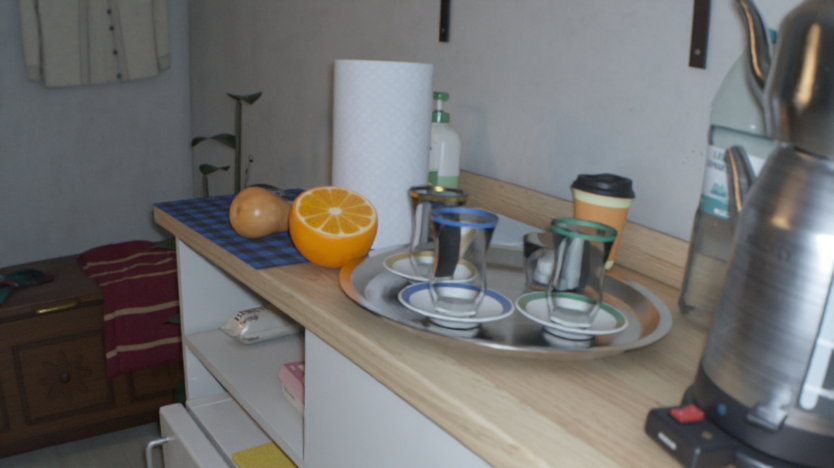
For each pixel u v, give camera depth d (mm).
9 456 1976
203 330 1237
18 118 1953
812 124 329
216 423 1189
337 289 731
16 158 2012
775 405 400
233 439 1145
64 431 2022
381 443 654
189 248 1151
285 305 744
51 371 1918
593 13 780
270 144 1727
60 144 2055
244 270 824
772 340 393
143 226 2318
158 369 2070
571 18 815
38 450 2119
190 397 1289
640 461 448
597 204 773
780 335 388
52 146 2047
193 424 1186
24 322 1819
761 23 386
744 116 645
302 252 773
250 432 1164
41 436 1995
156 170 2241
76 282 1928
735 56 626
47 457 2085
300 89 1521
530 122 950
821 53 306
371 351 608
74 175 2126
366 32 1238
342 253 752
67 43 1856
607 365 581
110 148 2135
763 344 400
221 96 1932
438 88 1108
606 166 852
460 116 1081
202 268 1179
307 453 812
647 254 815
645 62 739
